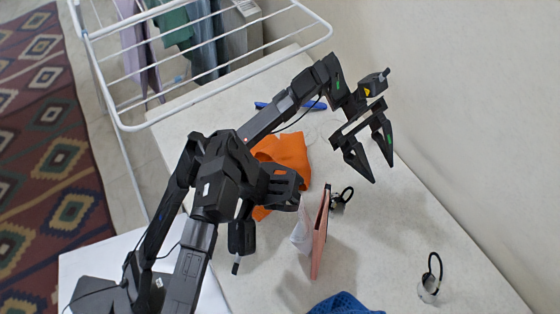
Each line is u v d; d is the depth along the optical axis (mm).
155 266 1091
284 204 732
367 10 1039
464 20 794
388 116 1094
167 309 552
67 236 1829
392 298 850
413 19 912
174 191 801
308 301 845
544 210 754
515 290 878
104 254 1110
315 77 852
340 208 982
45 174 2039
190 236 590
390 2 959
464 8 785
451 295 854
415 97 982
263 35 1635
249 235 674
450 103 892
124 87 2440
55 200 1945
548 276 785
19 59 2613
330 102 862
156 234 829
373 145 1104
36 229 1845
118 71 2529
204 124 1146
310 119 1161
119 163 2092
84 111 2317
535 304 835
